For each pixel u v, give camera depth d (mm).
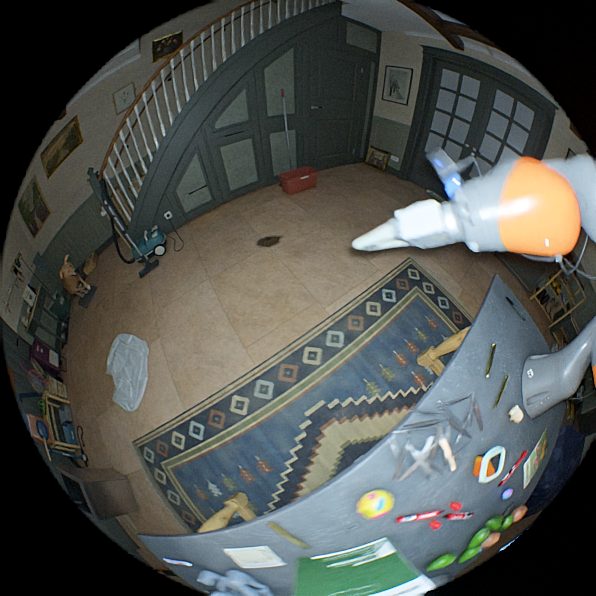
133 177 1566
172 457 740
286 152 2049
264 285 1445
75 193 855
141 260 1524
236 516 576
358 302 1369
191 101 881
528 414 256
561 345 966
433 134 1730
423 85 1128
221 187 1904
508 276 1590
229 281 1465
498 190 127
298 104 1532
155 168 1193
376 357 1160
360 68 1263
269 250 1639
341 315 1315
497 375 353
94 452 483
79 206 1038
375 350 1185
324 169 2633
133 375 988
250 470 781
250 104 1268
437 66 733
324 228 1801
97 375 922
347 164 2808
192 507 548
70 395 681
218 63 944
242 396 1022
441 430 300
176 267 1556
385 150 2482
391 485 249
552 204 67
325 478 773
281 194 2168
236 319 1294
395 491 239
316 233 1760
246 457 824
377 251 1652
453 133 1474
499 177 123
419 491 229
